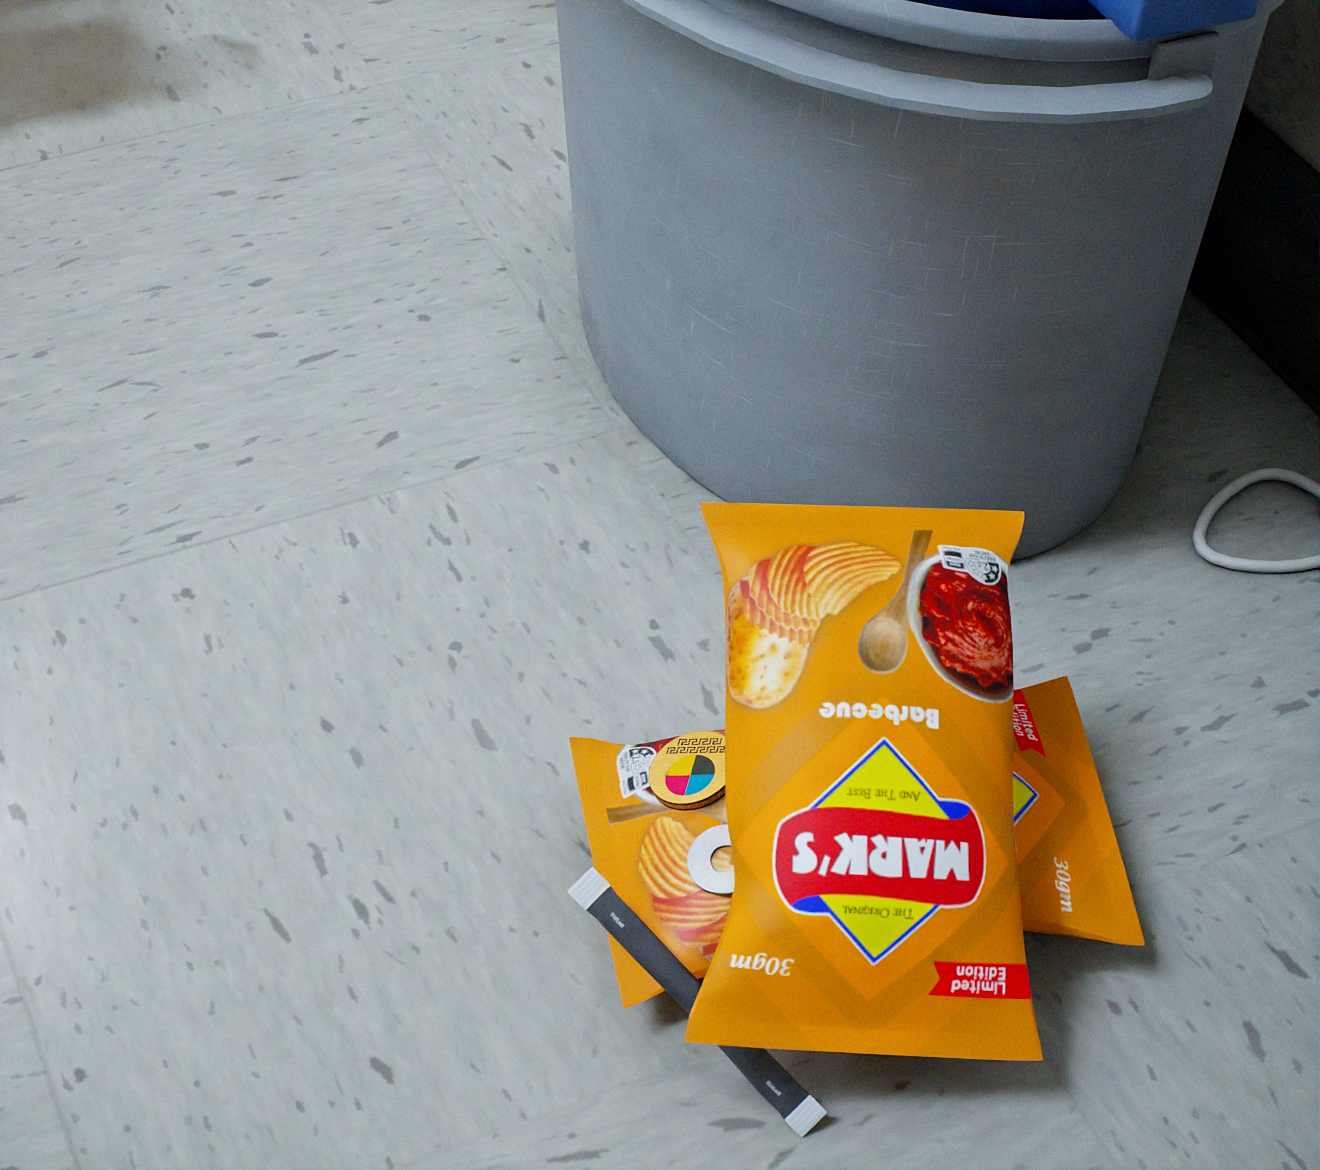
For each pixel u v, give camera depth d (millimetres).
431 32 1216
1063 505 910
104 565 910
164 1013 754
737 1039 709
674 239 872
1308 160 970
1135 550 933
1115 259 810
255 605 896
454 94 1171
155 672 868
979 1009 717
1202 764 848
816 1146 724
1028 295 811
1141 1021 762
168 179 1110
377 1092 735
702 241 857
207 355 1009
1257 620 905
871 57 748
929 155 769
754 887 713
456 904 792
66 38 1204
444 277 1055
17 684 861
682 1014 761
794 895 708
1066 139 759
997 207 780
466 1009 760
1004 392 847
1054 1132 729
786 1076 727
